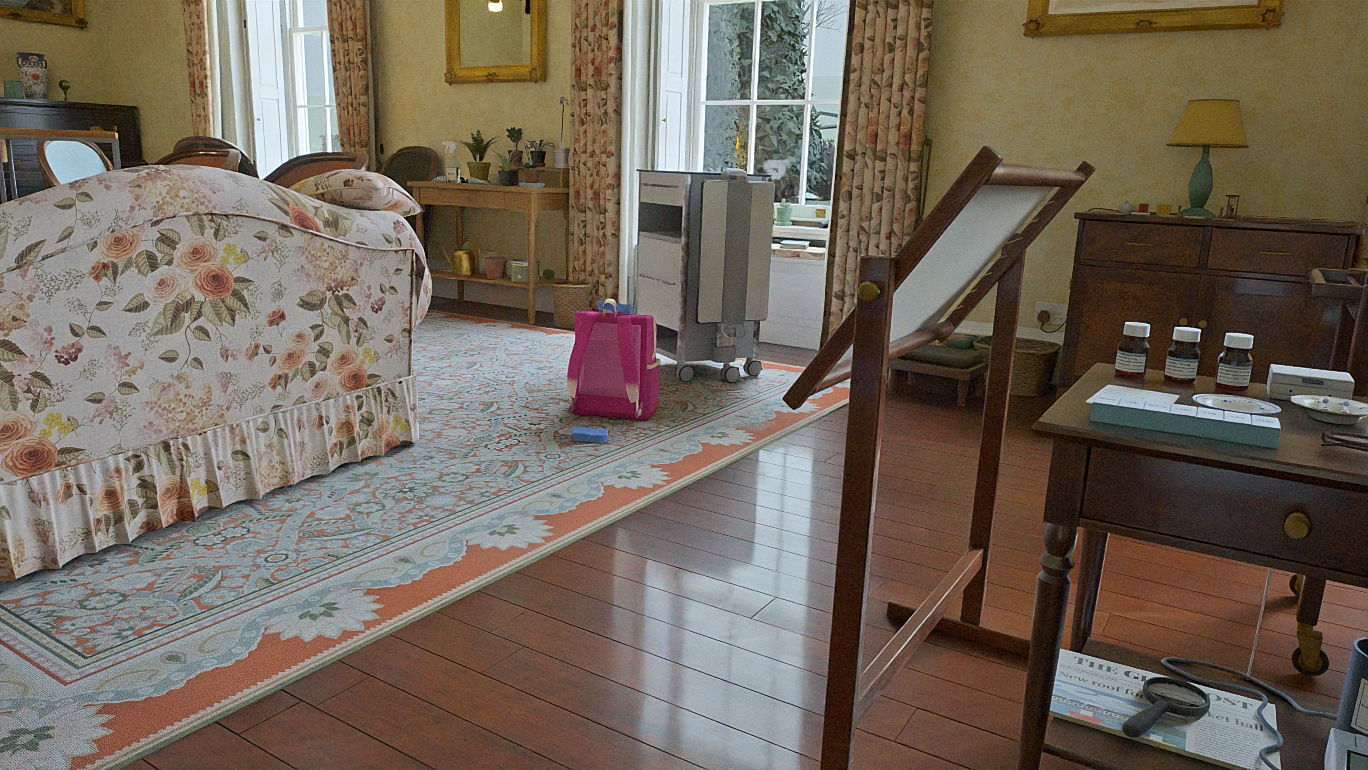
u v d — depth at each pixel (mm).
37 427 1905
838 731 1219
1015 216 1478
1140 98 3793
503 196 5195
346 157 3995
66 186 1940
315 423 2554
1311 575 971
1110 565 2209
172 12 7245
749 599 1971
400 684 1605
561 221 5528
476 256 5951
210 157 4525
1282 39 3502
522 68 5444
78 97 7687
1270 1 3474
